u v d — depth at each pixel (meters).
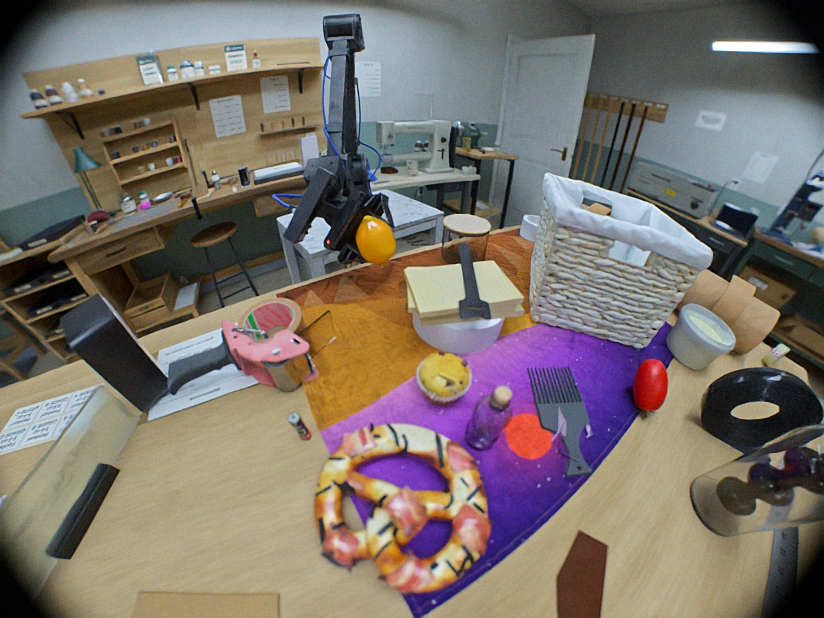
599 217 0.305
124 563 0.148
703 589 0.134
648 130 2.165
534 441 0.287
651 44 1.720
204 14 0.942
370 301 0.489
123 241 1.001
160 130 1.175
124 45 0.826
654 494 0.214
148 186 1.308
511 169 2.224
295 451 0.276
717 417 0.241
